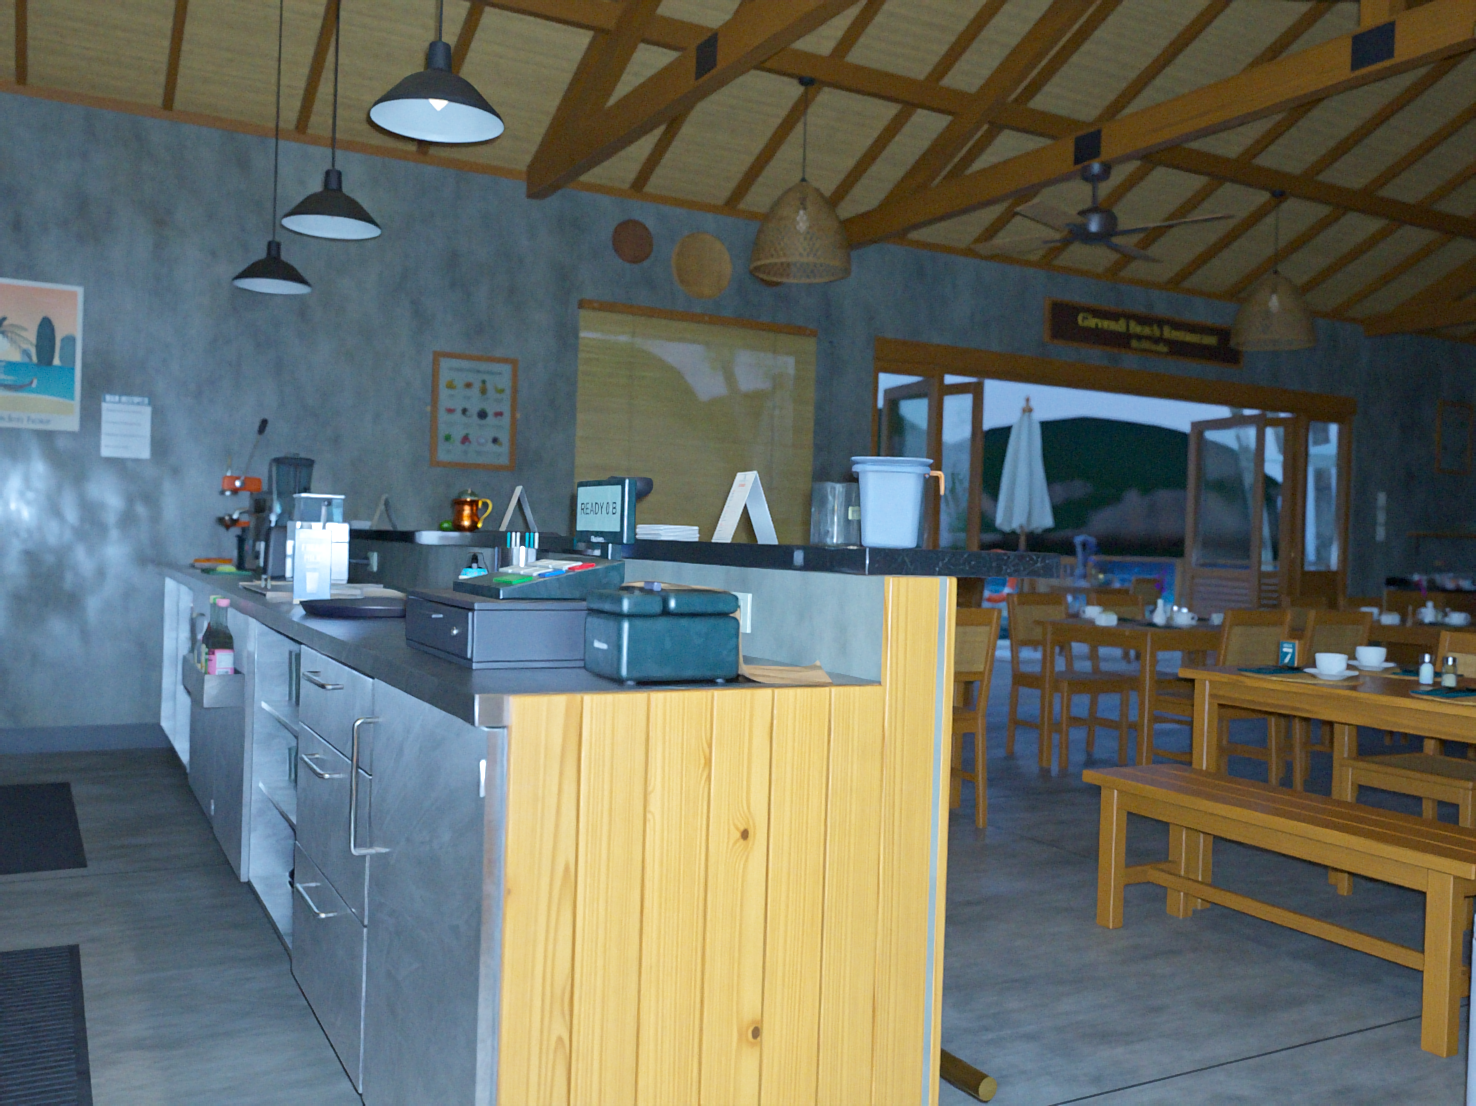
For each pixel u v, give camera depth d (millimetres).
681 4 6233
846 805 1847
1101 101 7471
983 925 3743
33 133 5910
